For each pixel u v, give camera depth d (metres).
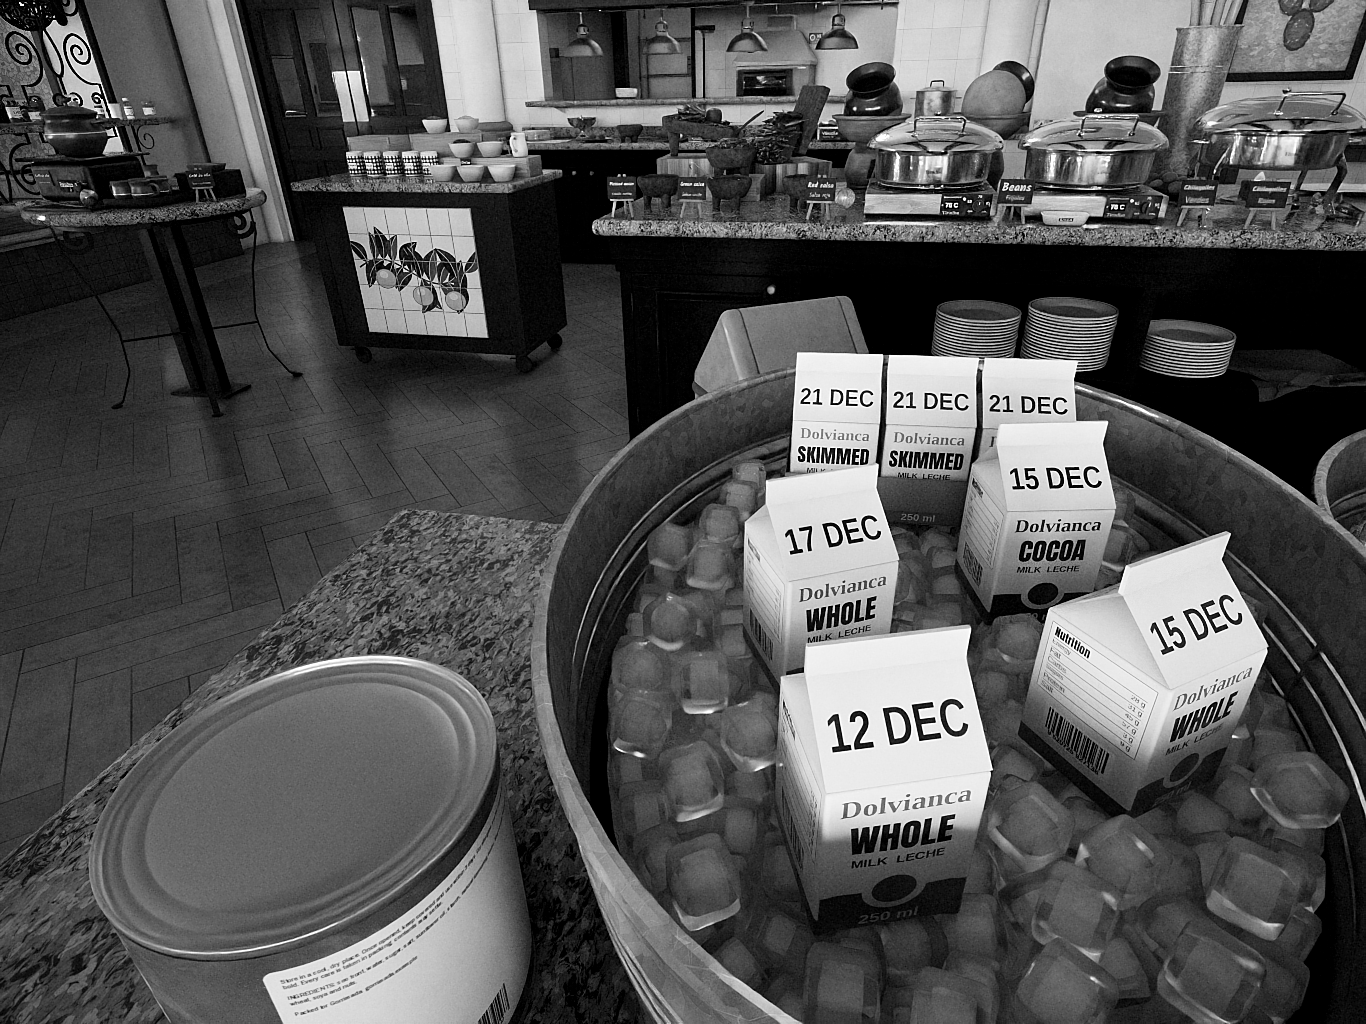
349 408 3.663
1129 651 0.294
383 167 4.037
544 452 3.185
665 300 2.692
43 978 0.406
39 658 2.091
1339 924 0.307
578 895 0.441
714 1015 0.225
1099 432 0.403
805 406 0.506
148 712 1.901
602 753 0.429
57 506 2.856
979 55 5.703
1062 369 0.488
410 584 0.719
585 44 6.260
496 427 3.426
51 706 1.927
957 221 2.399
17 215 5.211
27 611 2.282
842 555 0.352
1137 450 0.535
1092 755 0.317
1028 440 0.404
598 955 0.411
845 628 0.365
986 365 0.494
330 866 0.291
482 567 0.742
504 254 3.707
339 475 3.036
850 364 0.508
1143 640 0.292
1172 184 2.651
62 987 0.402
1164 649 0.285
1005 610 0.423
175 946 0.261
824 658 0.251
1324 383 2.401
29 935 0.427
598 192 6.153
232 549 2.565
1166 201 2.297
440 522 0.820
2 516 2.798
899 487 0.511
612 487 0.469
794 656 0.364
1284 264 2.214
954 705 0.254
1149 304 2.363
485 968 0.337
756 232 2.459
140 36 6.437
